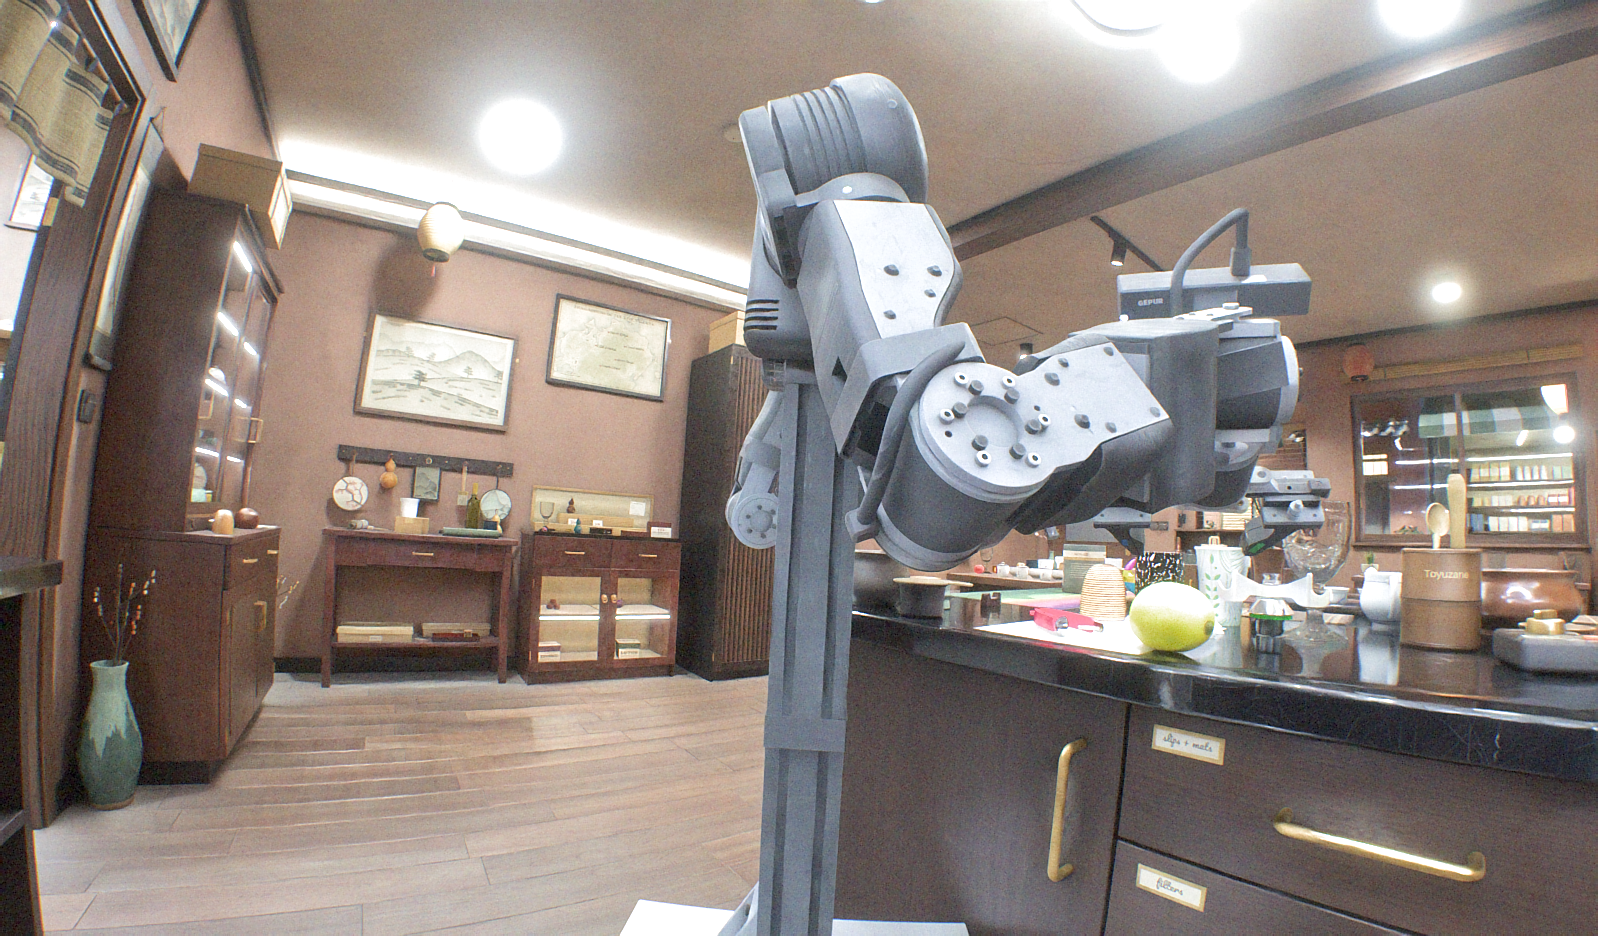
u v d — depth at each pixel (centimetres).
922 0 182.1
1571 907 25.6
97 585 132.9
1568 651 37.0
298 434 282.7
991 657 65.6
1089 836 56.0
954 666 73.3
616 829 169.7
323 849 131.0
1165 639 55.5
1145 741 53.2
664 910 65.9
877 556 90.5
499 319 350.1
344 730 212.9
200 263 152.7
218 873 109.8
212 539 153.6
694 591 388.3
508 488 350.5
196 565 150.3
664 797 196.0
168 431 147.4
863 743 84.6
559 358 371.1
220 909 98.5
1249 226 297.7
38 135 89.0
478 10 185.1
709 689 343.7
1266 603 55.8
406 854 137.5
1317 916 38.4
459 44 201.3
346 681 275.2
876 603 91.1
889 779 79.6
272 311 230.5
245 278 207.8
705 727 275.2
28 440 108.5
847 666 45.2
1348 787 38.8
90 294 118.8
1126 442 23.6
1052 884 58.3
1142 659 53.8
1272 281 34.0
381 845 139.2
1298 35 167.7
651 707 299.5
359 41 193.0
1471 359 351.2
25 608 47.0
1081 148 254.8
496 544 314.3
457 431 334.0
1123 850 52.9
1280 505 39.3
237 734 164.6
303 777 167.3
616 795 193.5
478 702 275.1
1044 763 61.6
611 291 393.9
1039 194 292.9
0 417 106.6
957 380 22.9
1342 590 88.0
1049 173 278.0
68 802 115.3
